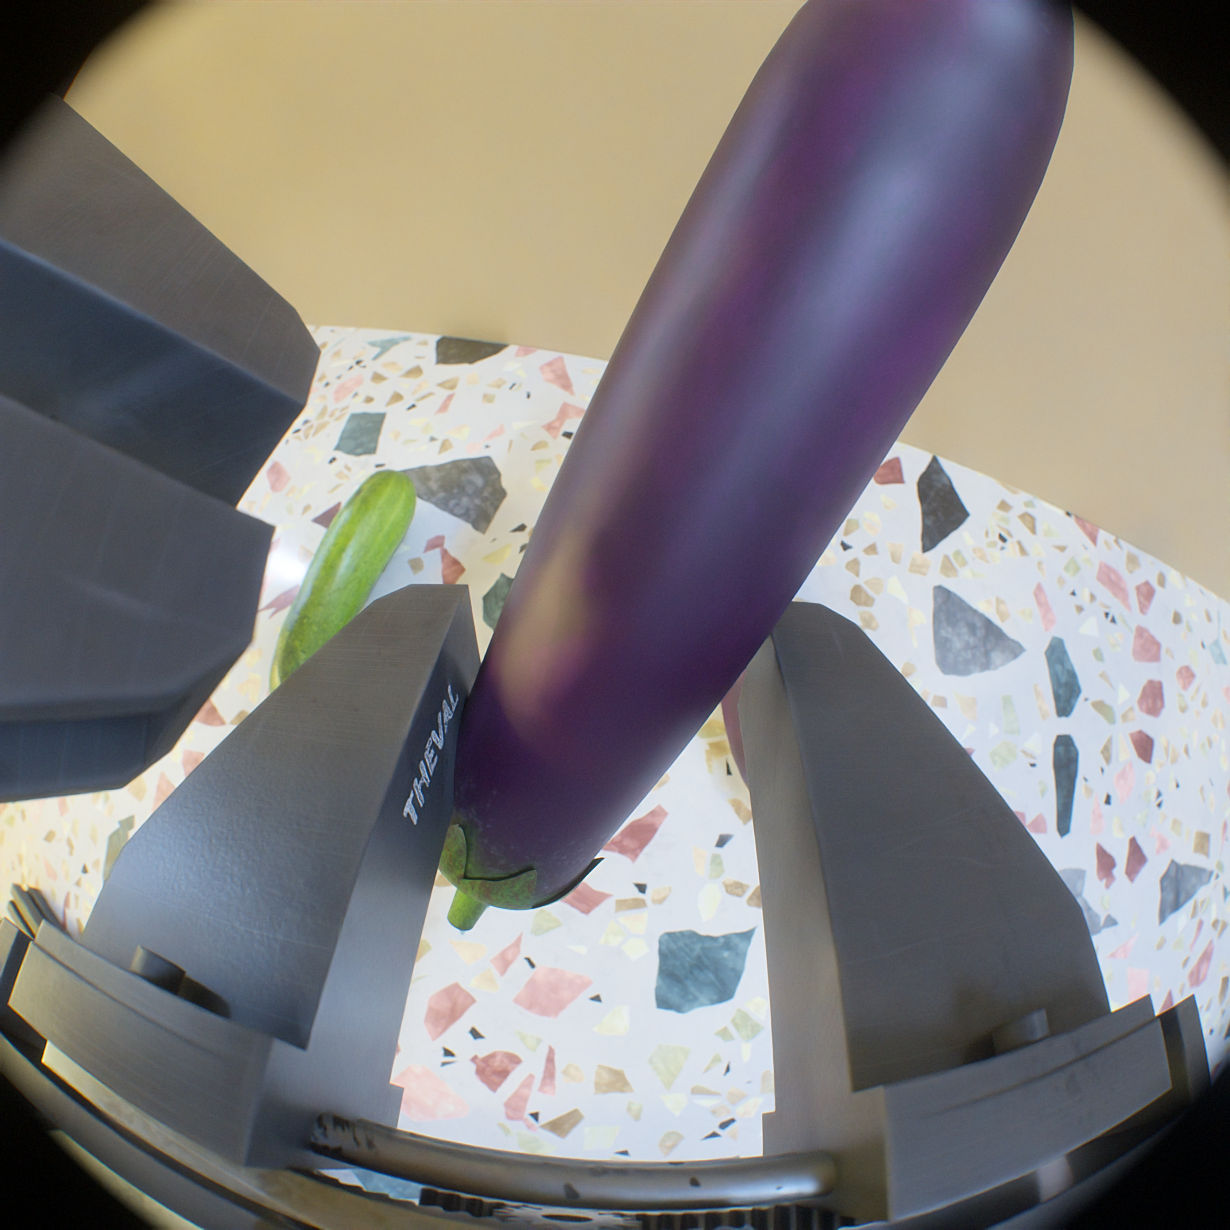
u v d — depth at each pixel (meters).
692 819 0.278
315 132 0.282
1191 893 0.208
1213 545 0.273
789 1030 0.052
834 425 0.060
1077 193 0.162
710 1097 0.210
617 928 0.255
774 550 0.067
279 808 0.056
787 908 0.061
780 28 0.162
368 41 0.208
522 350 0.445
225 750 0.061
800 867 0.059
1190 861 0.219
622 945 0.251
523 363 0.437
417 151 0.292
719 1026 0.228
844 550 0.342
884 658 0.079
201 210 0.370
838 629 0.084
